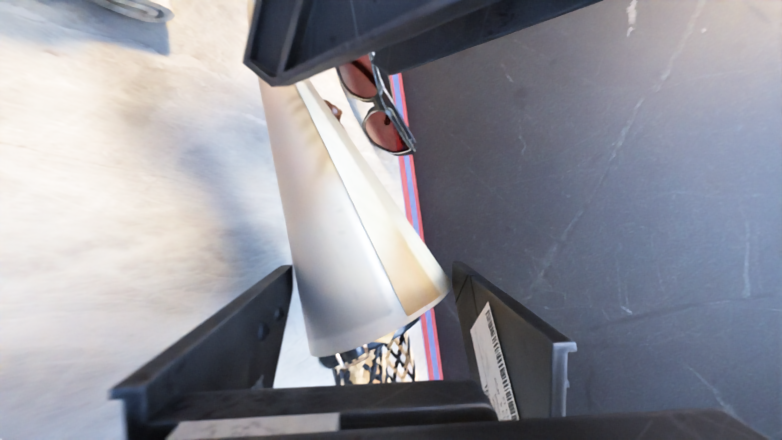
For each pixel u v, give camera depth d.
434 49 0.125
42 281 0.115
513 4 0.111
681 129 0.336
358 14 0.059
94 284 0.128
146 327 0.143
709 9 0.318
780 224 0.310
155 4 0.141
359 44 0.055
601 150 0.368
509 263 0.425
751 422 0.333
